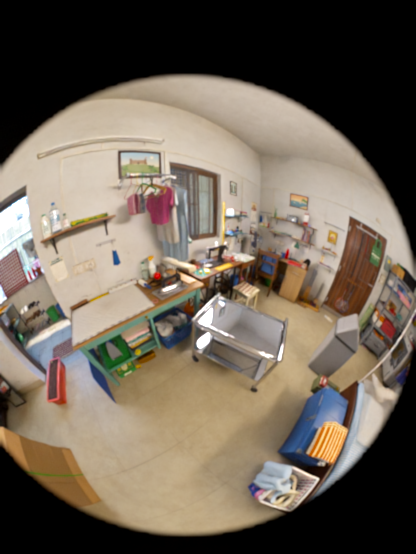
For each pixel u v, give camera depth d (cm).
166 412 102.2
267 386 113.6
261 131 63.0
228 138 97.6
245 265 207.1
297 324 179.7
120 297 114.3
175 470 55.2
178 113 45.8
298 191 143.3
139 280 132.4
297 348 144.5
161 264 149.0
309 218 158.3
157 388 122.4
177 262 137.1
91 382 119.7
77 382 115.8
